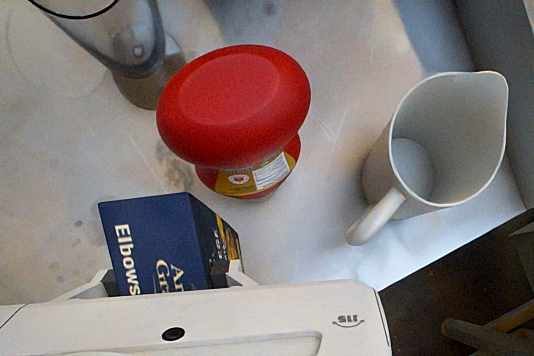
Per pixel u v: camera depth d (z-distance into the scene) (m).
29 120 0.346
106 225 0.178
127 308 0.152
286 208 0.382
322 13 0.348
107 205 0.178
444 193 0.356
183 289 0.189
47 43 0.334
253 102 0.199
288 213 0.383
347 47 0.356
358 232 0.301
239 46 0.197
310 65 0.357
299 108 0.213
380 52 0.360
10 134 0.347
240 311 0.149
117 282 0.185
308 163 0.375
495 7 0.316
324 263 0.397
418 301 1.335
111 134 0.354
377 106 0.369
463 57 0.367
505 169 0.393
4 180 0.354
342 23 0.352
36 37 0.333
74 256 0.374
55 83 0.341
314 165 0.376
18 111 0.343
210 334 0.138
